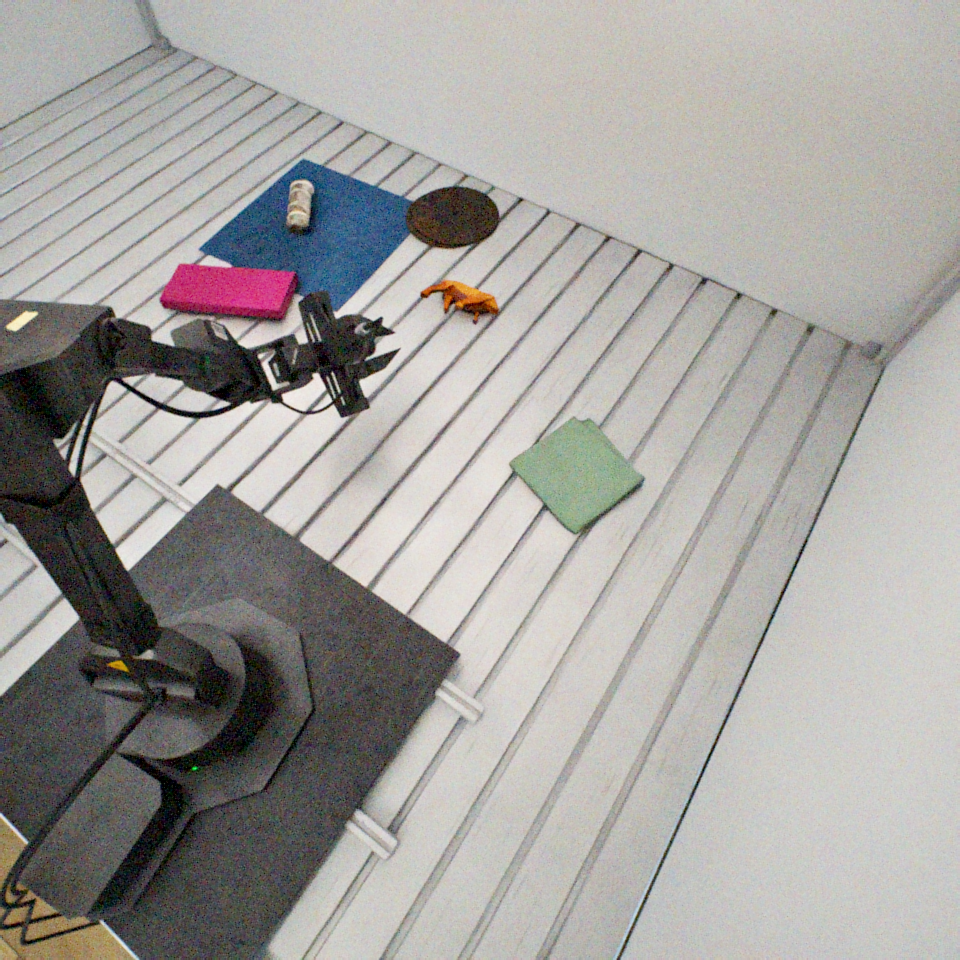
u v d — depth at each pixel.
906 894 0.269
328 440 0.830
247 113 1.211
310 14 1.049
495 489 0.791
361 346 0.636
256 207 1.062
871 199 0.761
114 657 0.476
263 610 0.684
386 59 1.027
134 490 0.788
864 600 0.492
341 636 0.670
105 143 1.153
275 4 1.077
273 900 0.552
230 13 1.155
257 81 1.252
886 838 0.302
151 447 0.820
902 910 0.266
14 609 0.710
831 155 0.751
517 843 0.597
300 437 0.829
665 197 0.919
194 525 0.735
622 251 1.013
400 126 1.119
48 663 0.655
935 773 0.295
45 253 1.005
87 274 0.982
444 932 0.563
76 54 1.219
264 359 0.905
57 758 0.609
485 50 0.912
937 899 0.251
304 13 1.055
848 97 0.697
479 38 0.903
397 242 1.020
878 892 0.286
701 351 0.923
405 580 0.730
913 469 0.554
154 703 0.497
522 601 0.718
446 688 0.653
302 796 0.593
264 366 0.890
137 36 1.295
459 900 0.575
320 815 0.585
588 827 0.604
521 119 0.963
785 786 0.438
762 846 0.419
